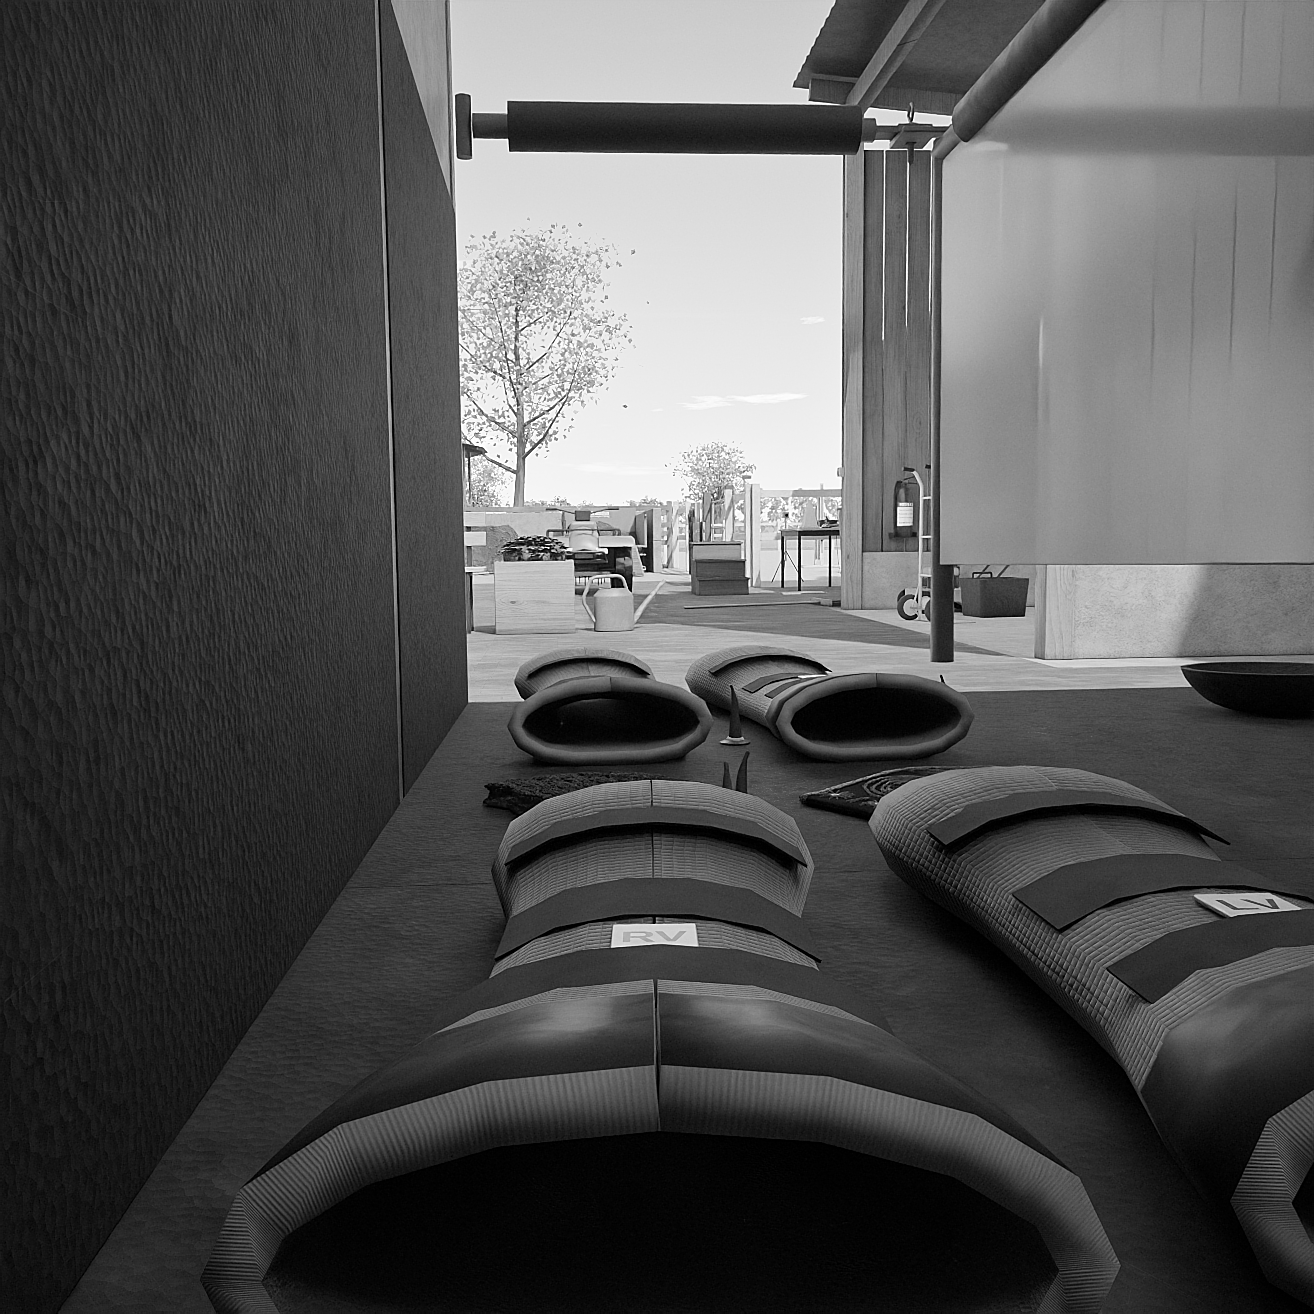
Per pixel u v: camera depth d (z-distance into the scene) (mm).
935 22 9179
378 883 973
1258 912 589
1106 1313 410
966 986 721
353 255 1062
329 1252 379
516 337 38273
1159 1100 452
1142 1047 493
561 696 1511
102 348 472
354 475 1042
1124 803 808
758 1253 415
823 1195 445
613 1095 341
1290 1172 379
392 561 1266
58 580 426
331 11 984
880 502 10720
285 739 766
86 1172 443
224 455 639
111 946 469
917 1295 379
